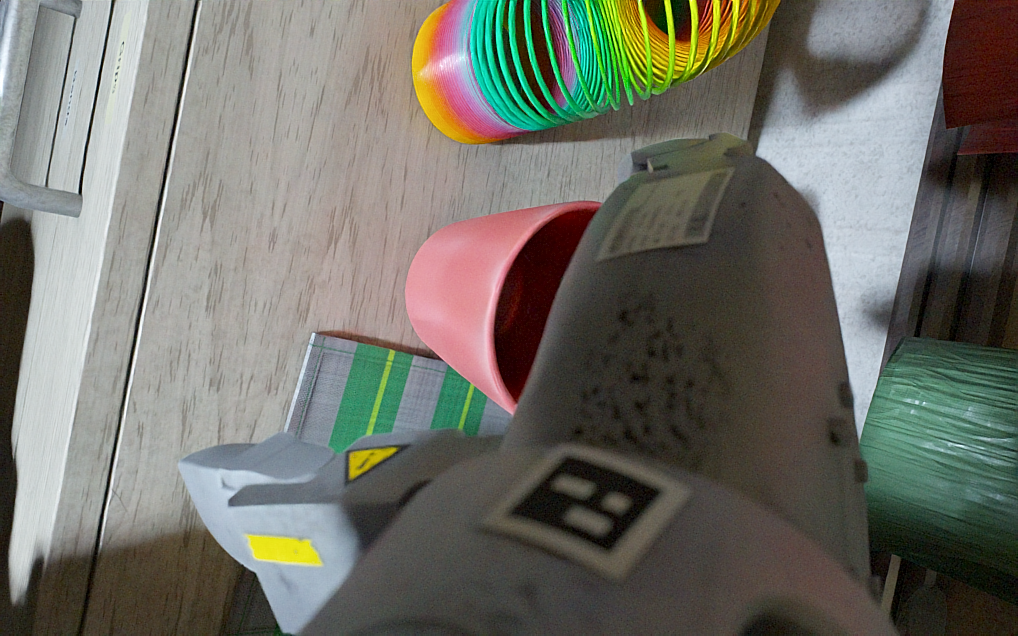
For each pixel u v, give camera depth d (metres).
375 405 0.360
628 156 0.206
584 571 0.050
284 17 0.307
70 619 0.289
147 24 0.276
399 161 0.353
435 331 0.330
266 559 0.114
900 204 0.468
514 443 0.083
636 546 0.052
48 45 0.625
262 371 0.324
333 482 0.112
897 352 0.381
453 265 0.318
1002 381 0.336
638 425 0.074
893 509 0.358
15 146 0.795
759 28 0.320
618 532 0.053
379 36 0.336
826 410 0.082
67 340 0.312
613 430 0.075
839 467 0.082
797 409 0.077
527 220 0.296
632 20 0.349
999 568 0.338
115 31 0.327
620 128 0.449
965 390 0.345
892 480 0.357
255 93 0.304
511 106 0.314
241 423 0.321
